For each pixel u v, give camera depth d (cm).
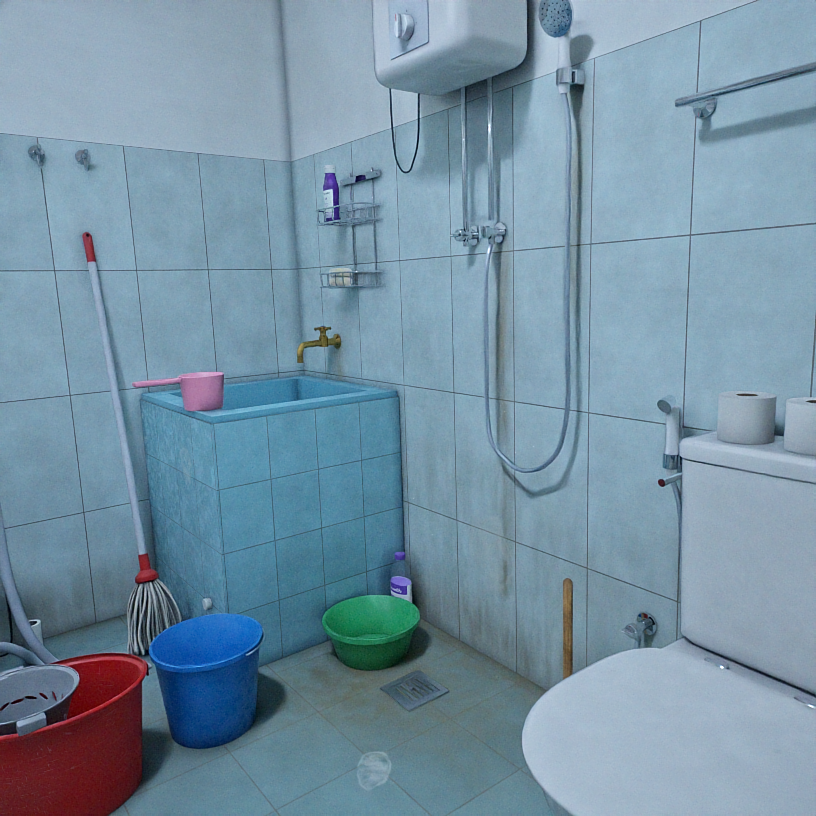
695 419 148.9
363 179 230.8
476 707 188.9
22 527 227.9
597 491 172.1
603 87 156.3
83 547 239.9
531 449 187.9
